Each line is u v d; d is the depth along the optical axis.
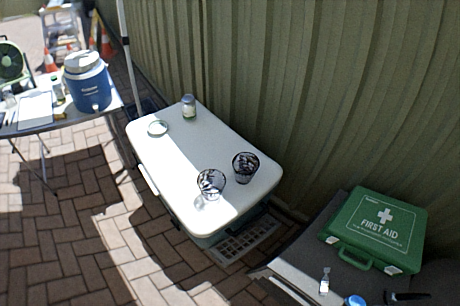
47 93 0.916
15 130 0.576
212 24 1.058
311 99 0.622
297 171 0.671
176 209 0.410
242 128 0.970
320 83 0.588
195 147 0.678
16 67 0.869
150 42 1.911
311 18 0.579
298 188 0.659
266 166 0.558
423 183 0.179
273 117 0.781
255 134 0.860
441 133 0.193
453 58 0.223
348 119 0.487
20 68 0.944
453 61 0.221
